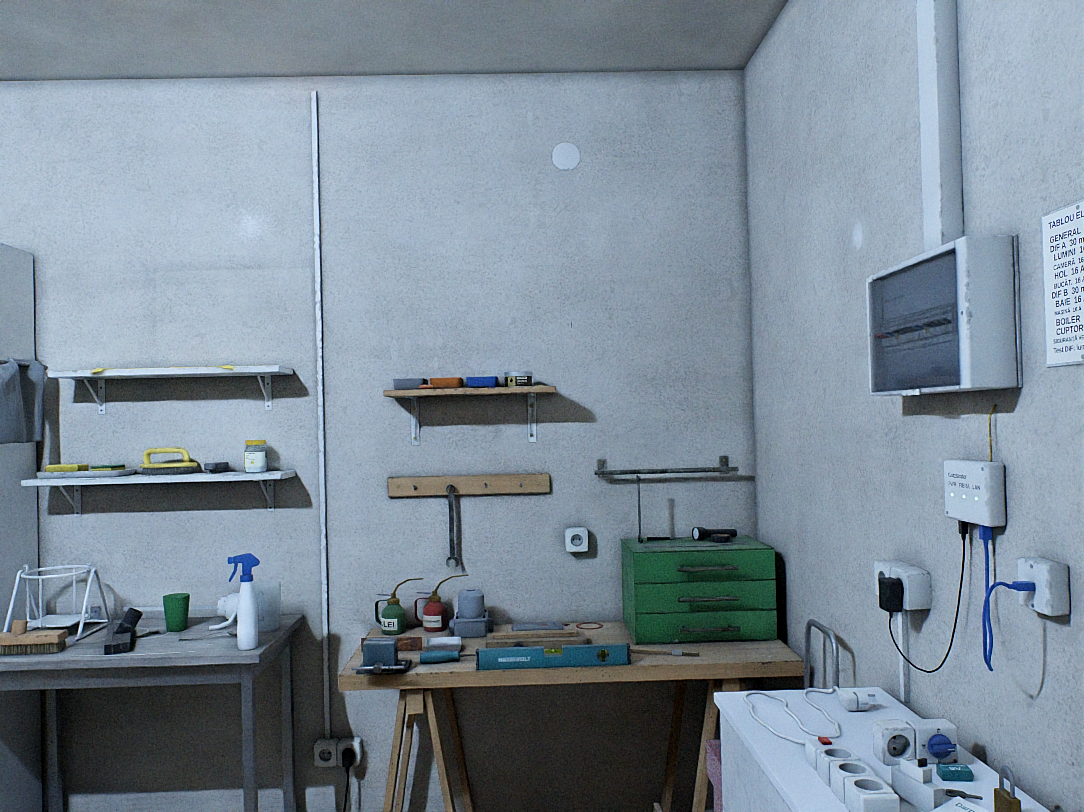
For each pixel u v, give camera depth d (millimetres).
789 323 2258
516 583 2595
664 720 2599
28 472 2511
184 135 2591
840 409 1919
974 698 1381
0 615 2359
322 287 2594
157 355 2579
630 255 2619
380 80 2608
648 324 2617
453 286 2604
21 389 2409
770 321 2424
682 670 2103
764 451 2514
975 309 1226
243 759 2143
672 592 2297
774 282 2378
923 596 1515
